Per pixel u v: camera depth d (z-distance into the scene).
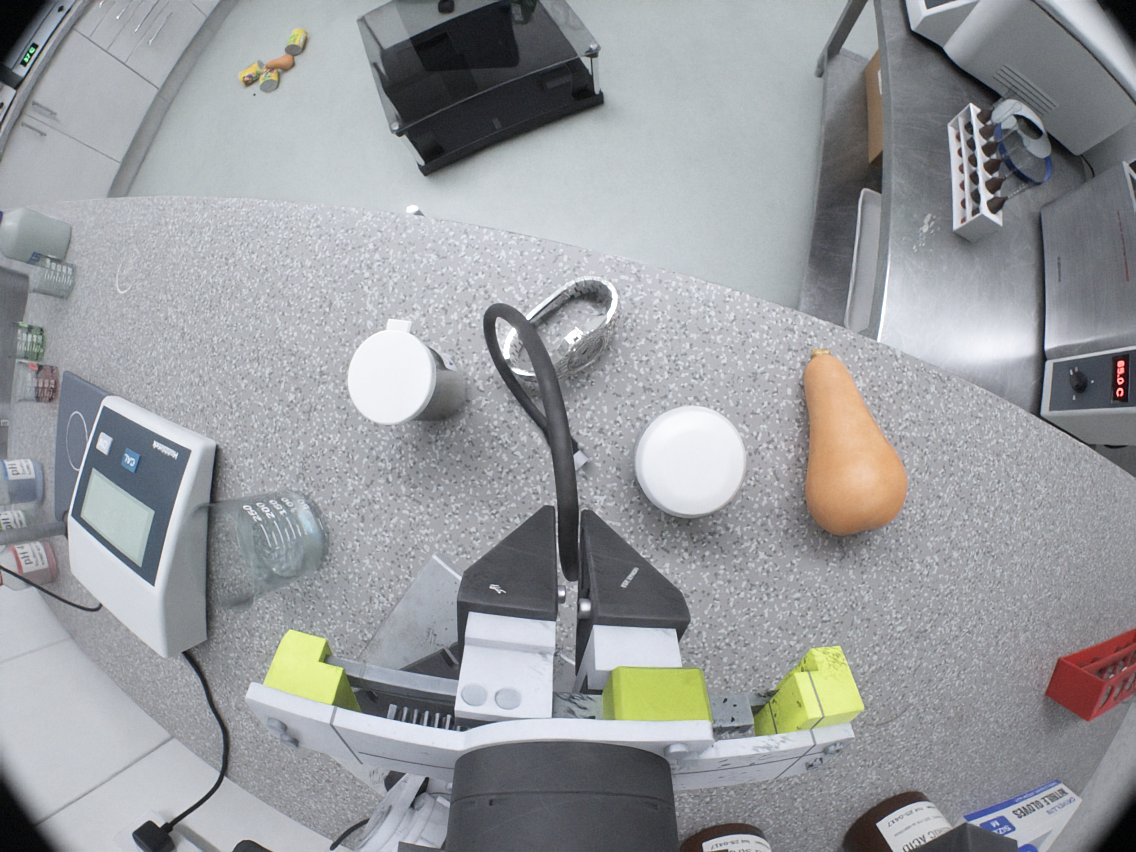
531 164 1.252
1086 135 0.442
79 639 0.369
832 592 0.306
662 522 0.316
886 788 0.295
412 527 0.328
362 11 1.316
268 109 1.334
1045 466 0.290
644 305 0.319
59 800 0.151
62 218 0.383
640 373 0.318
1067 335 0.478
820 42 1.188
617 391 0.319
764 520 0.311
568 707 0.106
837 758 0.301
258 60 1.281
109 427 0.316
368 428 0.332
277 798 0.339
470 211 1.262
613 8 1.242
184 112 1.383
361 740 0.092
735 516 0.313
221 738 0.344
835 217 1.032
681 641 0.314
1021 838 0.203
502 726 0.090
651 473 0.258
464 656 0.110
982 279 0.567
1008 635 0.289
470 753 0.091
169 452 0.310
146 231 0.358
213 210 0.349
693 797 0.310
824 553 0.307
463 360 0.327
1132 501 0.273
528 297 0.324
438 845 0.168
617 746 0.088
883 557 0.303
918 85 0.574
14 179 0.679
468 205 1.263
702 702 0.097
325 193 1.300
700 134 1.218
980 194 0.490
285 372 0.338
